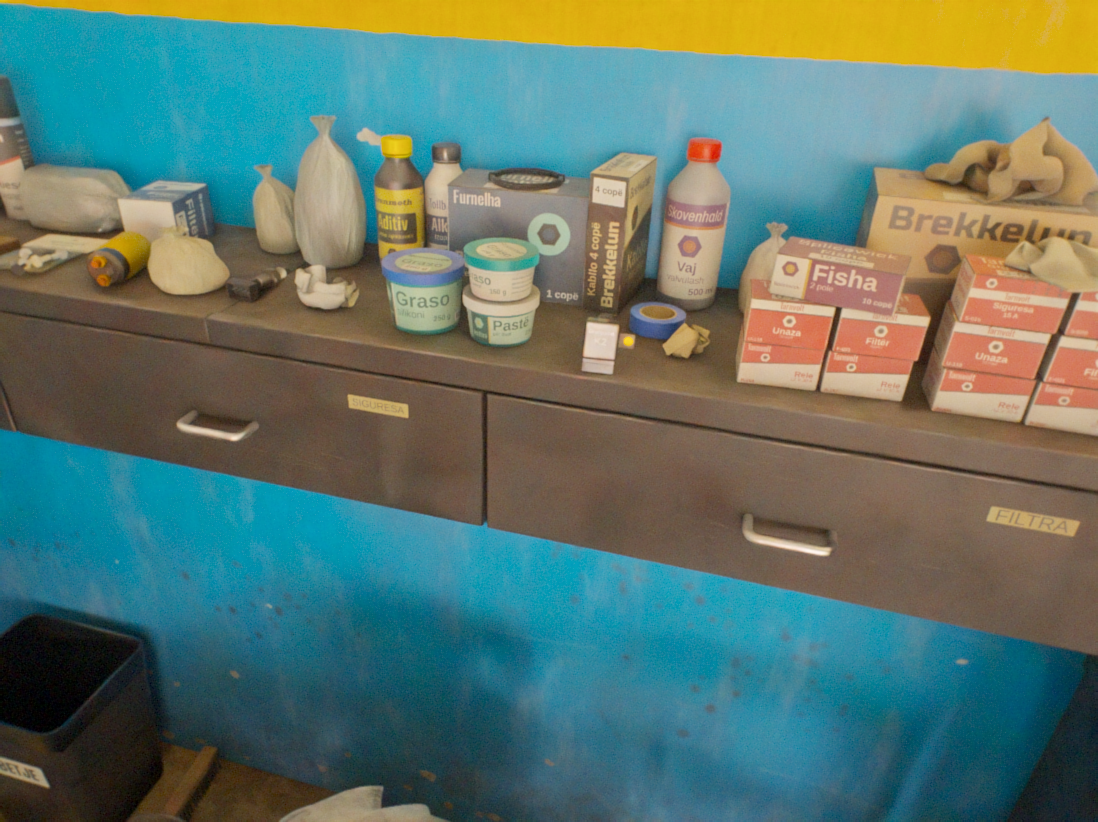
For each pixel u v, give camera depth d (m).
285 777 1.834
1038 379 0.698
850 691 1.261
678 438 0.761
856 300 0.699
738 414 0.732
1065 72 0.807
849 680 1.251
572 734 1.493
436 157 0.952
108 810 1.658
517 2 0.914
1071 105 0.819
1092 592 0.720
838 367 0.740
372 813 1.007
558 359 0.799
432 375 0.804
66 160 1.188
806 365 0.746
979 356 0.698
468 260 0.783
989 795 1.283
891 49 0.837
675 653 1.325
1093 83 0.805
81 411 0.971
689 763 1.442
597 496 0.820
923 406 0.738
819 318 0.719
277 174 1.103
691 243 0.884
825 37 0.848
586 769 1.530
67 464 1.519
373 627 1.504
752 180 0.935
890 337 0.713
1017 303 0.667
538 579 1.331
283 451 0.911
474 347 0.817
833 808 1.395
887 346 0.718
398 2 0.950
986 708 1.204
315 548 1.444
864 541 0.759
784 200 0.936
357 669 1.577
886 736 1.284
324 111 1.040
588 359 0.760
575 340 0.842
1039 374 0.704
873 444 0.710
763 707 1.328
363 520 1.377
